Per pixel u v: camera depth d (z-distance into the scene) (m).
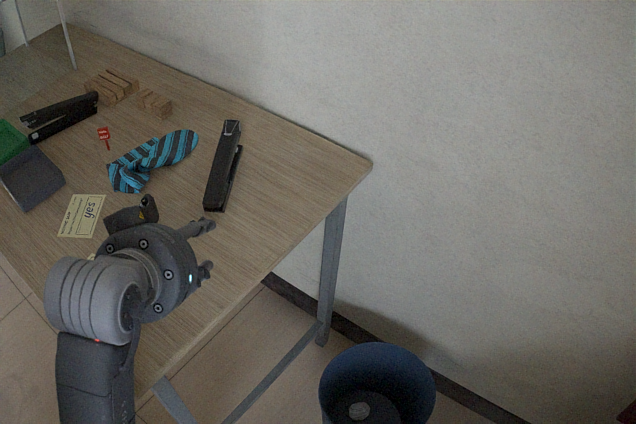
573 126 0.627
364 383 1.307
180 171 0.876
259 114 0.994
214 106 1.009
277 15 0.839
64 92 1.046
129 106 1.007
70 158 0.892
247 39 0.925
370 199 1.006
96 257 0.470
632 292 0.717
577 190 0.685
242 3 0.869
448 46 0.679
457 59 0.683
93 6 1.191
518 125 0.687
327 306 1.240
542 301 0.874
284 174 0.880
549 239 0.777
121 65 1.122
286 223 0.805
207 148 0.920
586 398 0.958
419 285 1.086
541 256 0.811
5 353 1.320
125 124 0.965
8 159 0.863
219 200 0.782
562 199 0.713
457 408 1.303
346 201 0.964
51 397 1.244
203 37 1.000
